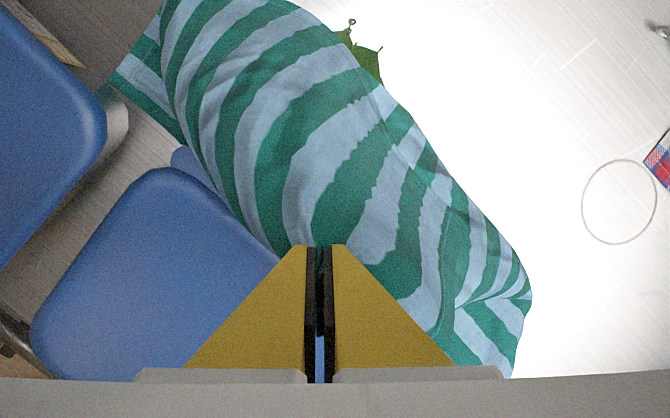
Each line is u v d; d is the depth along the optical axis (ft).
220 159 0.617
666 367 1.274
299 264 0.426
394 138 0.902
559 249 1.188
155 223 0.864
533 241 1.179
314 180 0.515
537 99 1.123
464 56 1.093
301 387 0.223
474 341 1.180
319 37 0.813
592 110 1.138
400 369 0.292
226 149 0.608
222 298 0.896
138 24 1.026
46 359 0.880
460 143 1.125
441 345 0.558
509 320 1.174
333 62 0.780
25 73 0.727
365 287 0.395
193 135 0.691
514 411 0.211
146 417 0.205
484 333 1.179
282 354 0.322
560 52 1.109
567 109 1.132
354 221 0.510
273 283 0.398
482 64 1.099
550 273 1.197
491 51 1.096
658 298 1.236
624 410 0.210
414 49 1.082
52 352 0.880
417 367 0.293
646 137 1.160
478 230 0.935
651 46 1.123
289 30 0.789
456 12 1.076
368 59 0.987
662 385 0.222
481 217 0.988
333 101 0.683
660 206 1.193
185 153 0.868
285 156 0.546
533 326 1.217
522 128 1.131
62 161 0.749
